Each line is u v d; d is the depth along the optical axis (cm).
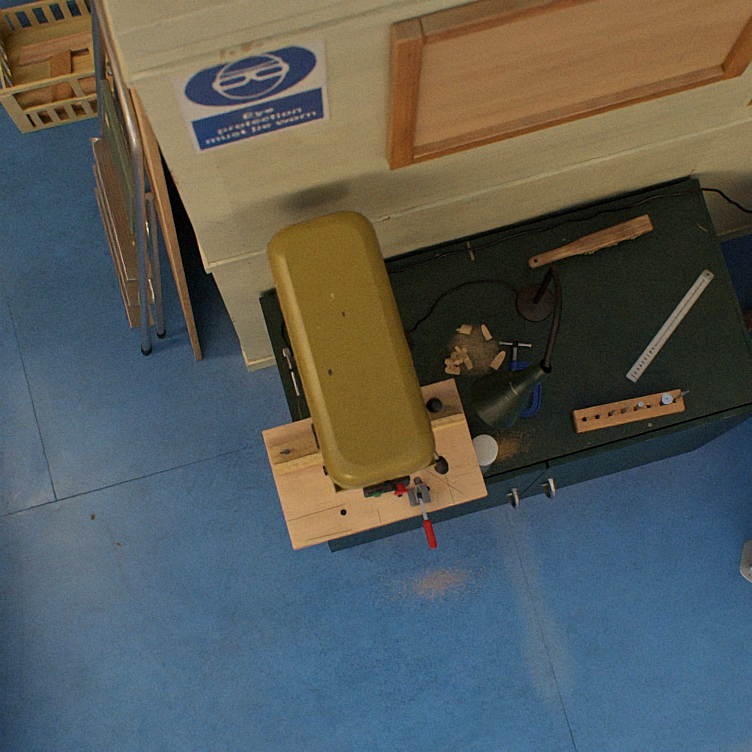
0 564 426.2
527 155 304.0
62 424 432.8
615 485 429.9
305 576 425.6
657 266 352.1
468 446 316.9
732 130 324.9
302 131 253.7
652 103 293.2
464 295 351.0
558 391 347.2
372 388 274.3
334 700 419.9
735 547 427.0
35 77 449.5
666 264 352.2
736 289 439.4
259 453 431.4
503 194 327.8
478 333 349.5
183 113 230.3
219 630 423.1
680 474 430.4
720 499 429.2
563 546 427.0
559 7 222.8
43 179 444.9
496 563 426.2
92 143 378.9
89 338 437.0
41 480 430.1
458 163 296.2
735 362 348.3
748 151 350.6
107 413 433.3
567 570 425.9
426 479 315.7
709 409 346.5
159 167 270.0
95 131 447.4
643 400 343.8
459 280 351.6
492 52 238.9
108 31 292.2
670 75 275.4
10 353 436.3
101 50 325.8
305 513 314.5
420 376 347.8
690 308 350.5
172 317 438.0
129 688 420.5
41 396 434.2
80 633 423.0
